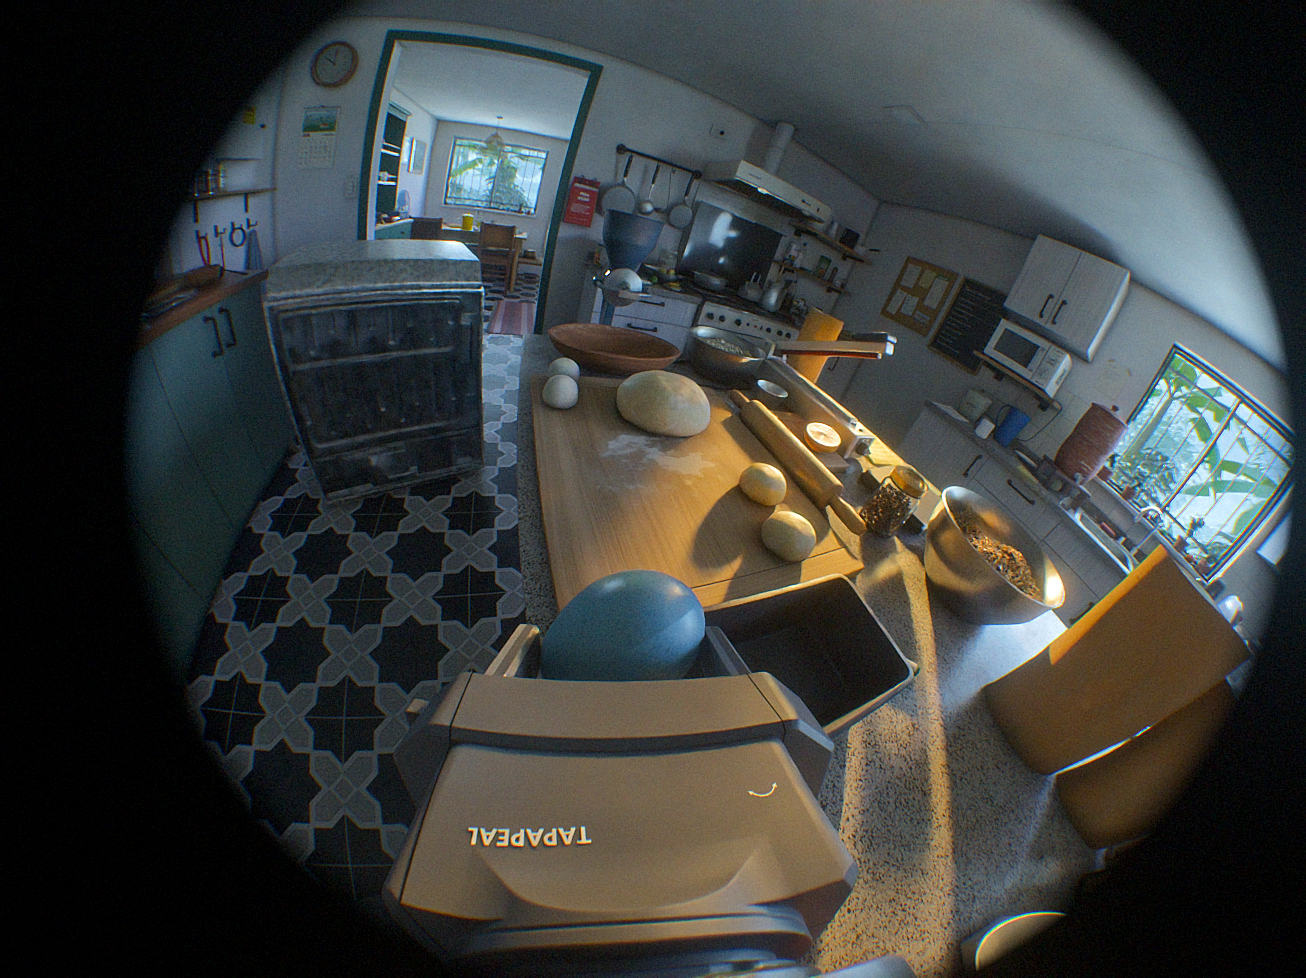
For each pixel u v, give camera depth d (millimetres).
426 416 1142
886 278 2591
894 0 454
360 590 840
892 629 381
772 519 410
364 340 824
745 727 70
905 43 623
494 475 1508
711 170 1861
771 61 1040
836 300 3083
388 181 1941
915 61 692
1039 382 1415
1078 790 179
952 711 294
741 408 696
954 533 412
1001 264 1760
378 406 974
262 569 668
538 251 4566
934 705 298
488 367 2274
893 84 890
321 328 694
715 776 57
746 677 91
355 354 824
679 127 1682
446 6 629
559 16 846
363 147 996
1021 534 491
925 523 567
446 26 770
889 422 2663
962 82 676
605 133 1563
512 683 75
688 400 529
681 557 359
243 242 728
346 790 399
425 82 1509
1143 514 994
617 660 115
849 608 319
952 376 2179
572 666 115
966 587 385
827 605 341
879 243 2605
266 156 652
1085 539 1067
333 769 418
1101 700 188
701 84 1460
